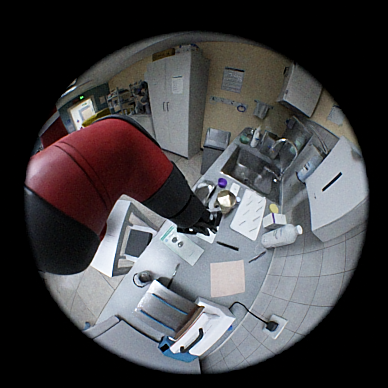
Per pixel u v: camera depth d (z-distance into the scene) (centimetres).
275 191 64.4
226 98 109.5
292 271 24.4
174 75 69.0
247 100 96.4
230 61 47.6
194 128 156.5
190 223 18.9
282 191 65.5
